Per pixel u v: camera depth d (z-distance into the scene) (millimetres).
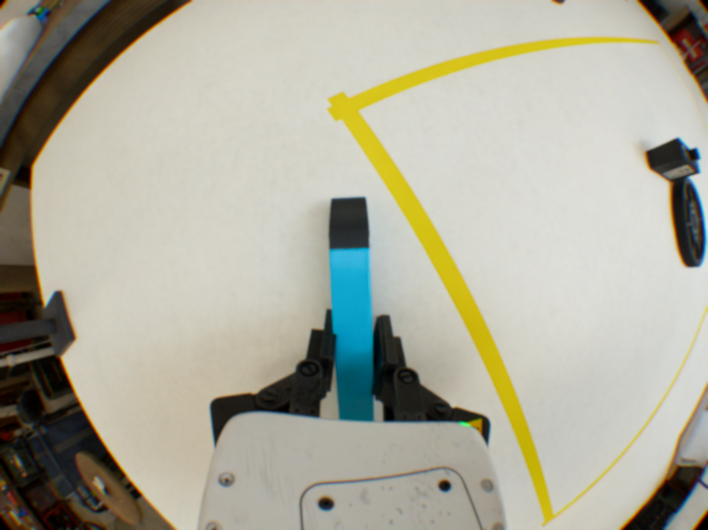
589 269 169
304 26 180
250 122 177
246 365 172
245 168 176
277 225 174
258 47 180
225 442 69
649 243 167
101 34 169
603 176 171
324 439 76
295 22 181
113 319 175
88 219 179
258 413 83
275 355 172
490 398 168
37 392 975
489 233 172
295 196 175
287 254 174
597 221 170
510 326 169
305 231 174
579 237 170
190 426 171
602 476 158
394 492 59
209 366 172
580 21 178
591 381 165
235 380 172
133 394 173
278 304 173
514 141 173
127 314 175
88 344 175
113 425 172
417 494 58
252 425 77
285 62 179
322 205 174
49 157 185
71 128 185
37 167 186
